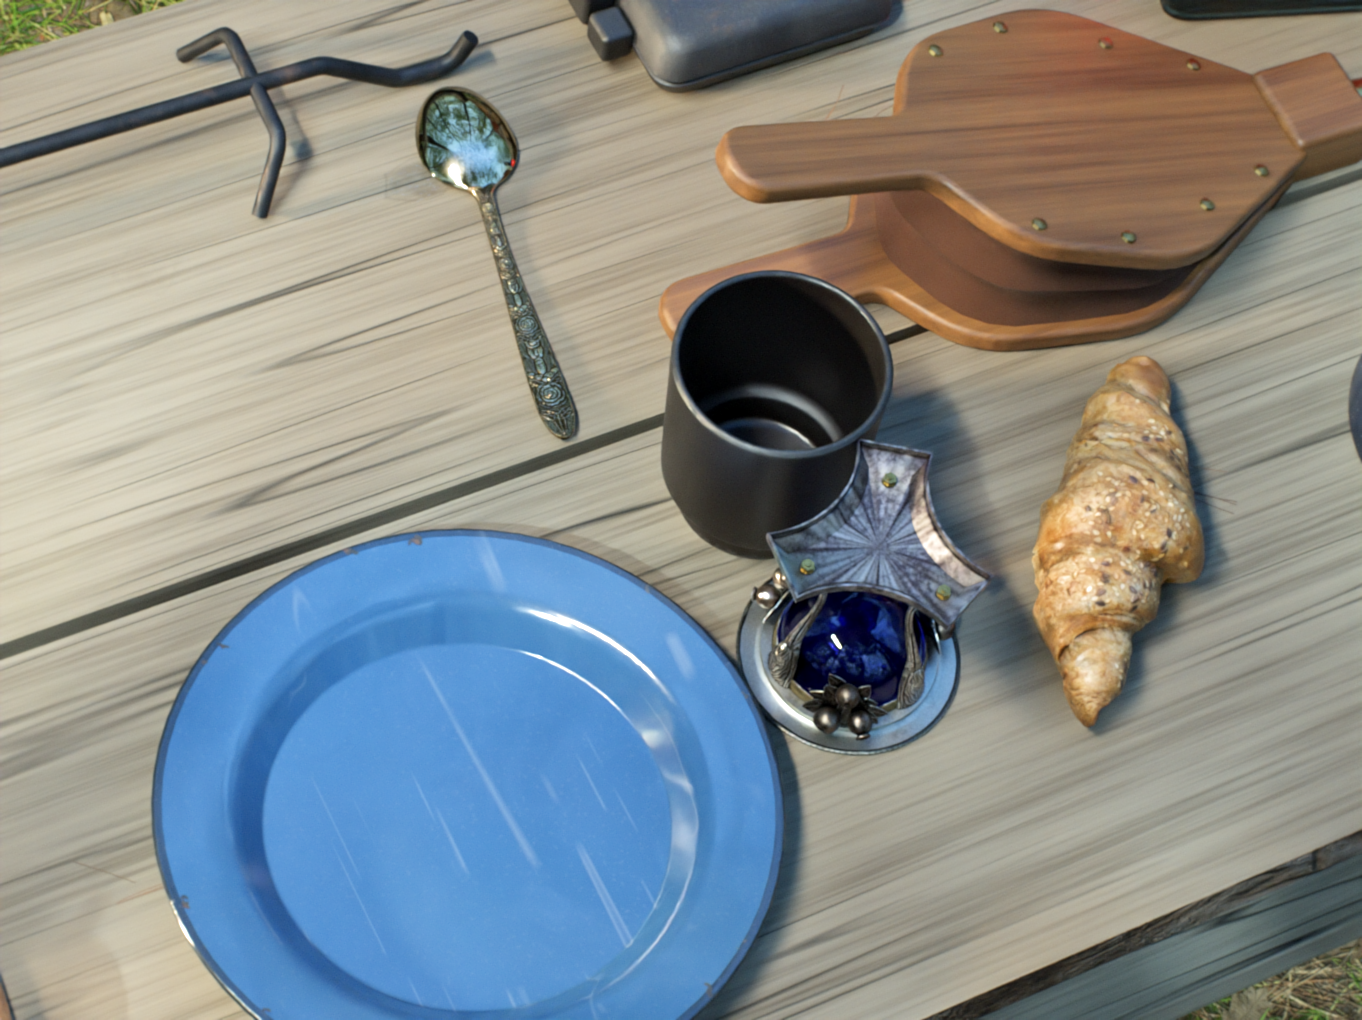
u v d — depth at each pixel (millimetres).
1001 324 1401
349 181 1418
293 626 1280
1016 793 1298
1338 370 1421
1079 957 1268
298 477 1338
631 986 1218
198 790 1239
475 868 1253
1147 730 1319
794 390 1356
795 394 1357
